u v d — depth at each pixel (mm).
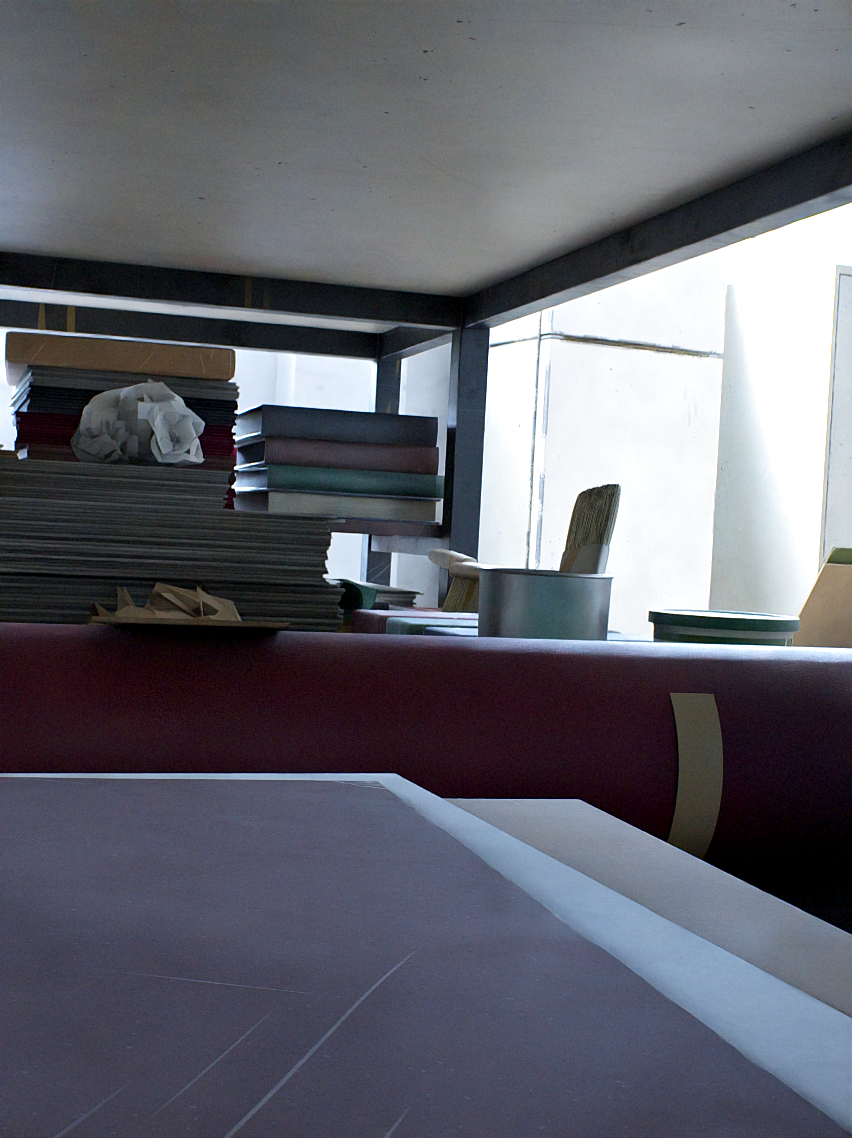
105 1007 217
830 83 1016
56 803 369
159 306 2227
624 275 1546
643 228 1471
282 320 2308
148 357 1922
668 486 4154
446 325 1990
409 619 1412
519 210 1456
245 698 559
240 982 232
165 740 545
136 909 272
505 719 585
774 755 615
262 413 2008
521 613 1044
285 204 1483
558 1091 193
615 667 615
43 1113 177
